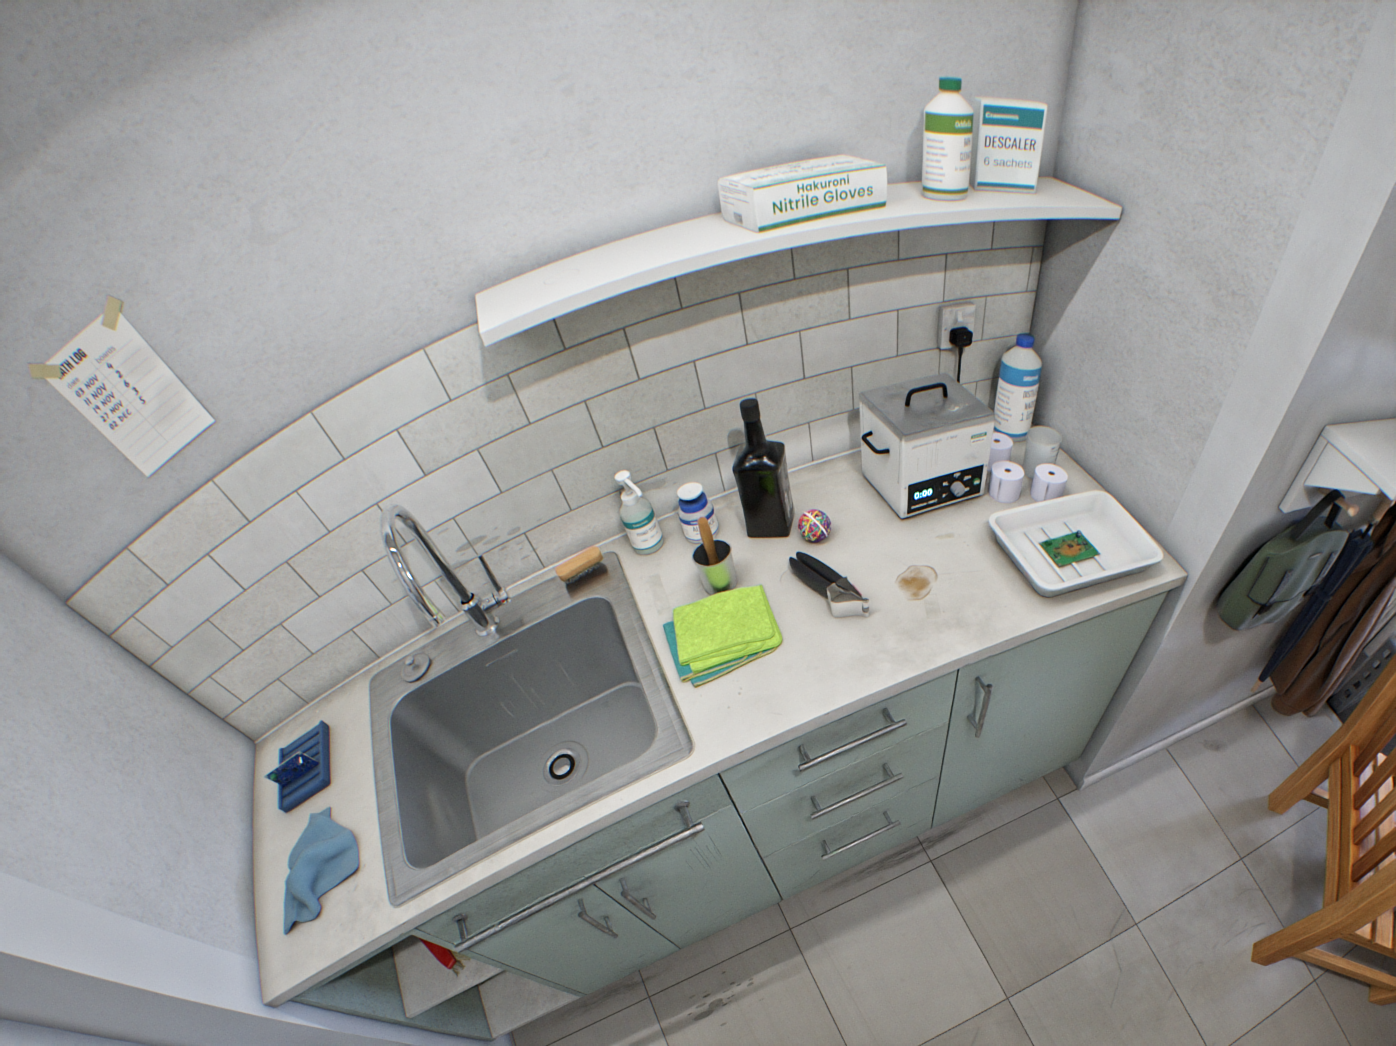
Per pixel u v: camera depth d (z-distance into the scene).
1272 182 0.477
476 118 0.398
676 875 1.242
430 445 0.760
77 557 0.491
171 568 0.618
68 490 0.421
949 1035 1.663
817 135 0.594
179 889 0.689
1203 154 0.520
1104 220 0.737
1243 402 0.753
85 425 0.385
